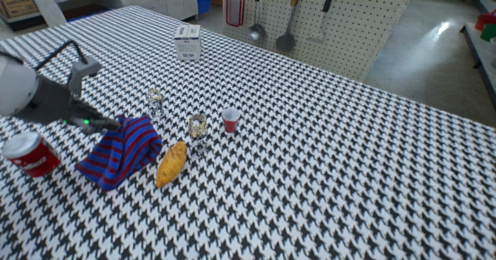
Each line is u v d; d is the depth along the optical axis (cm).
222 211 40.5
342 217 39.9
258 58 85.5
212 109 62.2
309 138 54.3
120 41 96.0
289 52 117.3
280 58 85.7
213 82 72.6
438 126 58.0
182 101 64.8
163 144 52.4
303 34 106.9
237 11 114.8
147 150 48.5
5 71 26.3
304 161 49.1
